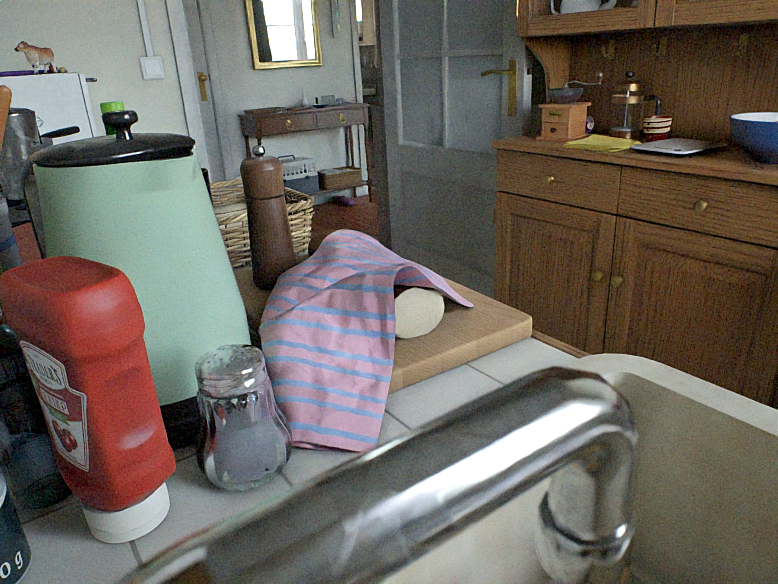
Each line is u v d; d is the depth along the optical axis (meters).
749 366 1.453
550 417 0.098
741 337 1.454
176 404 0.432
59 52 2.021
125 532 0.342
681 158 1.506
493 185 2.338
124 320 0.292
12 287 0.290
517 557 0.472
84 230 0.386
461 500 0.086
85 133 1.648
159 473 0.329
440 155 2.576
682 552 0.477
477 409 0.096
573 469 0.116
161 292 0.408
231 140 4.363
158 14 2.167
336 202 4.900
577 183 1.736
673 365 1.632
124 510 0.337
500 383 0.493
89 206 0.382
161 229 0.400
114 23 2.093
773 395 1.441
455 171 2.517
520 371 0.510
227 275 0.459
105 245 0.389
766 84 1.550
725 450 0.425
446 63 2.405
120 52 2.131
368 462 0.085
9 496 0.319
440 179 2.629
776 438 0.392
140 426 0.318
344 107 4.481
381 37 2.722
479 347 0.528
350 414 0.436
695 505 0.457
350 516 0.077
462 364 0.524
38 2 1.944
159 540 0.347
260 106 4.417
